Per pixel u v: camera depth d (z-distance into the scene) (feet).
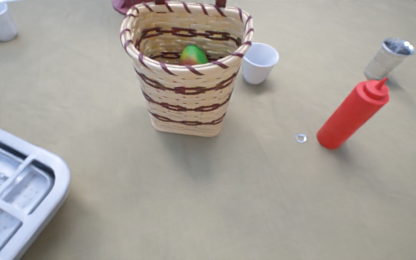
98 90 1.891
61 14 2.506
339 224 1.361
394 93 2.018
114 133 1.658
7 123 1.669
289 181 1.503
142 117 1.751
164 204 1.384
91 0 2.700
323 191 1.474
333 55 2.292
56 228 1.284
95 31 2.354
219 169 1.531
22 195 1.250
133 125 1.705
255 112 1.827
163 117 1.479
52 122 1.690
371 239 1.320
